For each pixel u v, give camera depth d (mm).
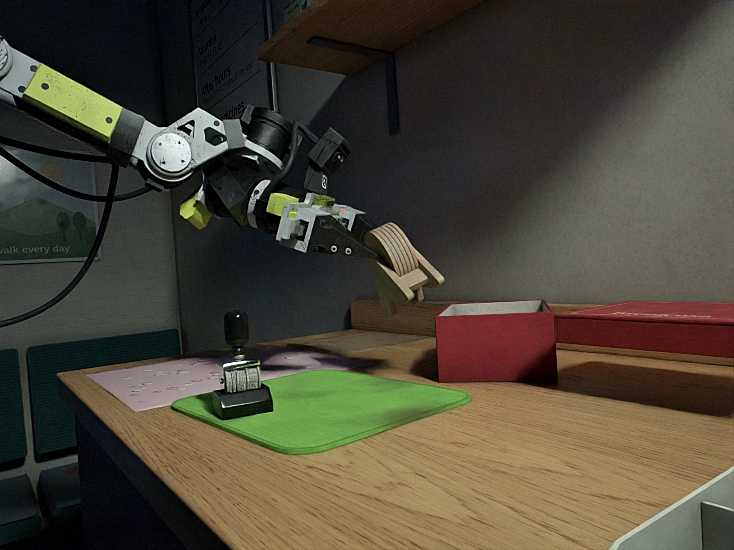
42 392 1781
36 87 534
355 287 1135
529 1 748
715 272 586
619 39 652
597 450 356
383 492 313
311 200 611
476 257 859
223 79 1584
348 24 854
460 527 266
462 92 859
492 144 818
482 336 569
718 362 574
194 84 1768
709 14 573
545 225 753
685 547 214
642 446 358
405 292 552
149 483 391
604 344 464
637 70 637
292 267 1350
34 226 1833
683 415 417
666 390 491
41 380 1786
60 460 1873
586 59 687
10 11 1810
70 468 1756
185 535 327
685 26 592
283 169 607
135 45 2036
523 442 381
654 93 624
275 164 646
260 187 625
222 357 859
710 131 580
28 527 1400
